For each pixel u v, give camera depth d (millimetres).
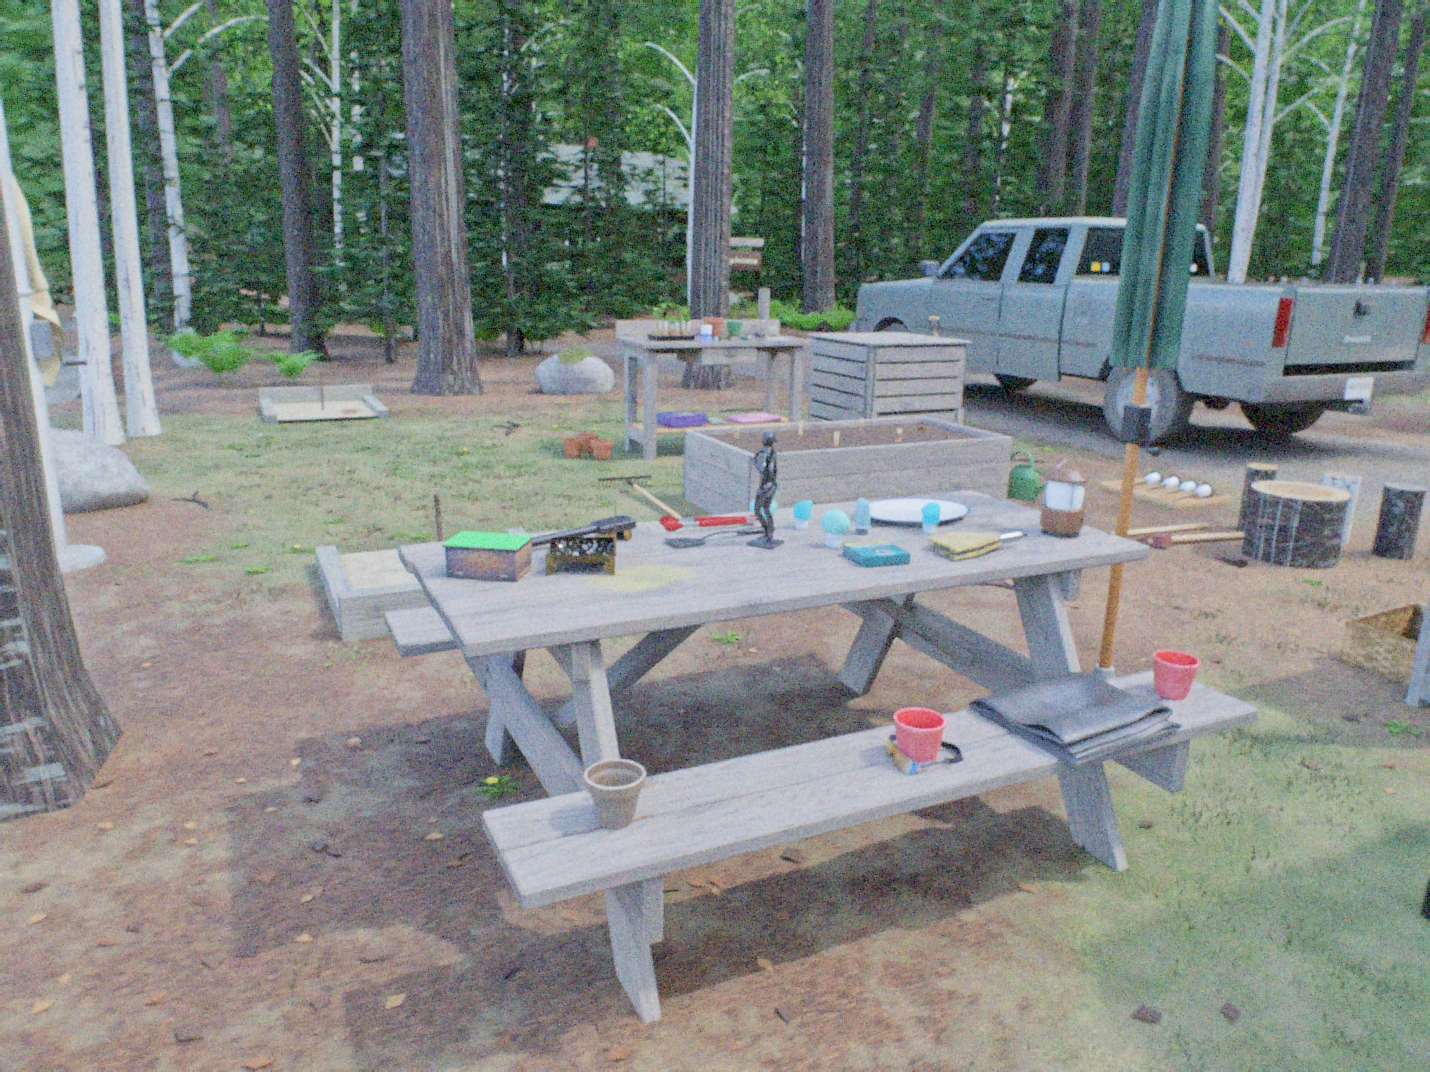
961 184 22300
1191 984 2164
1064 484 2778
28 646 2679
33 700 2698
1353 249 16093
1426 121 35535
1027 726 2313
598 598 2238
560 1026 2007
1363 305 7700
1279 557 5226
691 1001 2082
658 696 3518
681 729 3276
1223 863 2606
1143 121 2894
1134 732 2299
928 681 3694
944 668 3815
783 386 12095
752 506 2915
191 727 3216
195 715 3298
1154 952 2262
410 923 2303
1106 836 2586
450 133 10186
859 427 6612
